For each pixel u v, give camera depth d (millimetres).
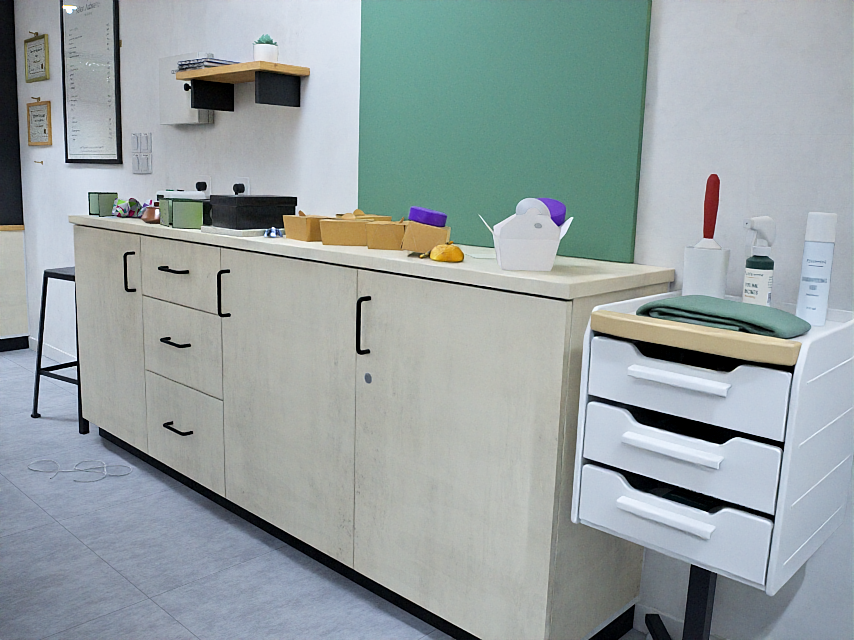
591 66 1801
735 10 1578
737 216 1625
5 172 4341
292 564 2167
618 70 1754
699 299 1356
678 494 1396
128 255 2656
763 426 1157
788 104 1528
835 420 1286
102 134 3605
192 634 1817
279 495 2175
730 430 1556
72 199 3943
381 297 1795
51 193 4127
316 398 2007
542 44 1886
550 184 1916
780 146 1548
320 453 2021
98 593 1975
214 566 2139
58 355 4271
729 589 1725
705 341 1188
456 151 2113
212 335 2328
